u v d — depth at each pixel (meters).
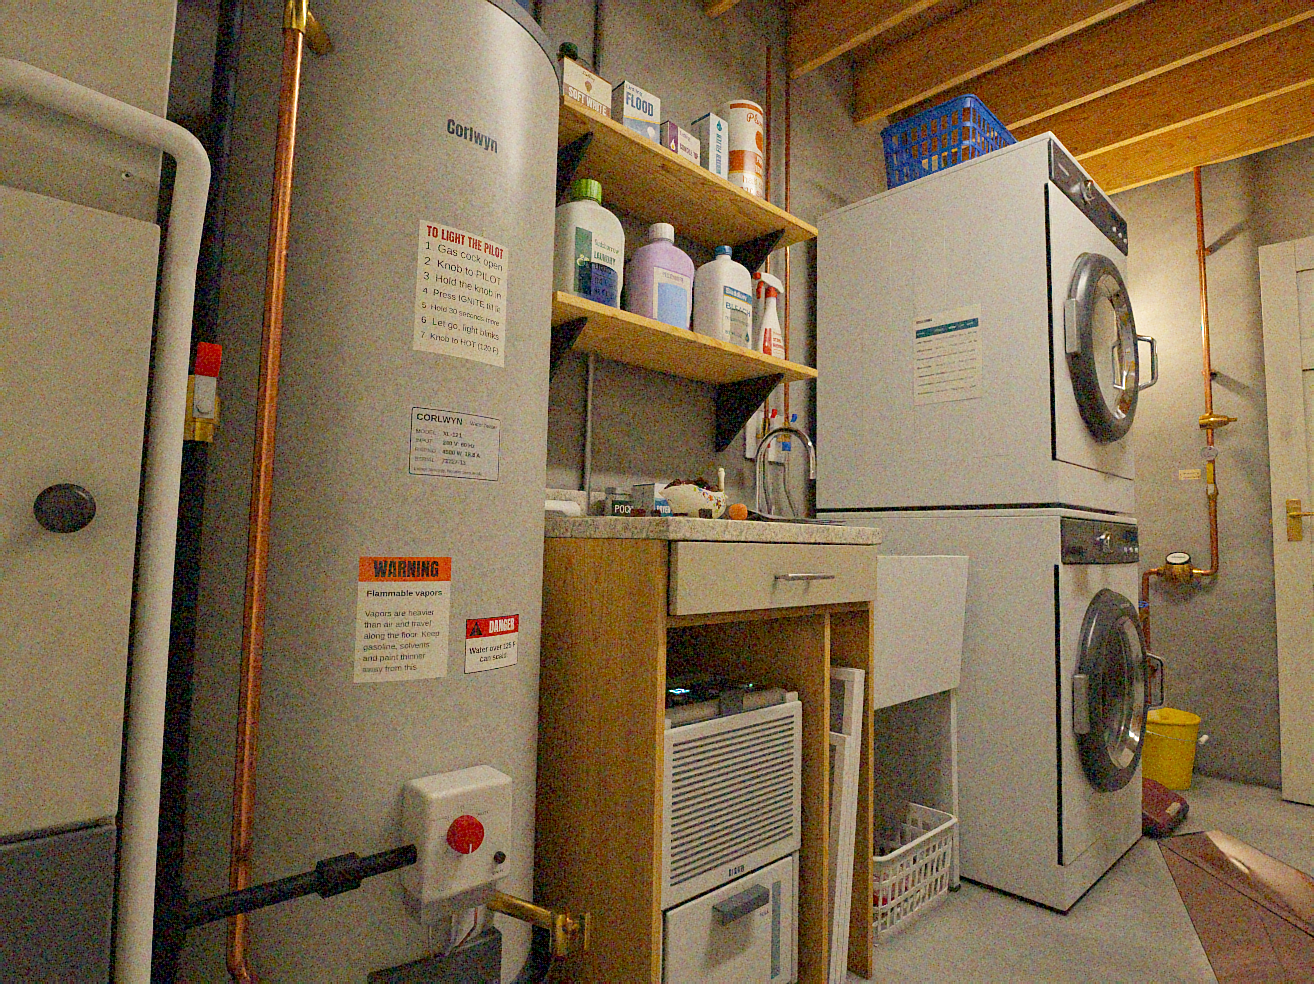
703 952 1.181
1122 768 1.915
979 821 1.871
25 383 0.495
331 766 0.843
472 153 0.966
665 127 1.683
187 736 0.684
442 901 0.843
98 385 0.523
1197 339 2.936
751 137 1.872
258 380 0.803
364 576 0.867
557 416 1.715
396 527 0.885
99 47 0.554
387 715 0.867
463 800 0.849
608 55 1.873
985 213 1.970
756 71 2.302
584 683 1.219
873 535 1.492
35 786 0.489
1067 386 1.854
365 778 0.853
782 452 2.286
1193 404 2.932
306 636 0.850
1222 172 2.906
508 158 1.012
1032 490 1.834
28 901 0.483
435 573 0.907
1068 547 1.789
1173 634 2.928
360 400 0.880
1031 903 1.773
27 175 0.522
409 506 0.894
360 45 0.910
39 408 0.500
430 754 0.891
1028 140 1.898
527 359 1.045
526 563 1.040
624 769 1.130
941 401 2.027
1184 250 2.988
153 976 0.656
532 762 1.069
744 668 1.532
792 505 2.245
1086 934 1.628
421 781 0.868
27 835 0.495
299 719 0.842
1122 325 2.150
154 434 0.573
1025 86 2.631
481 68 0.981
